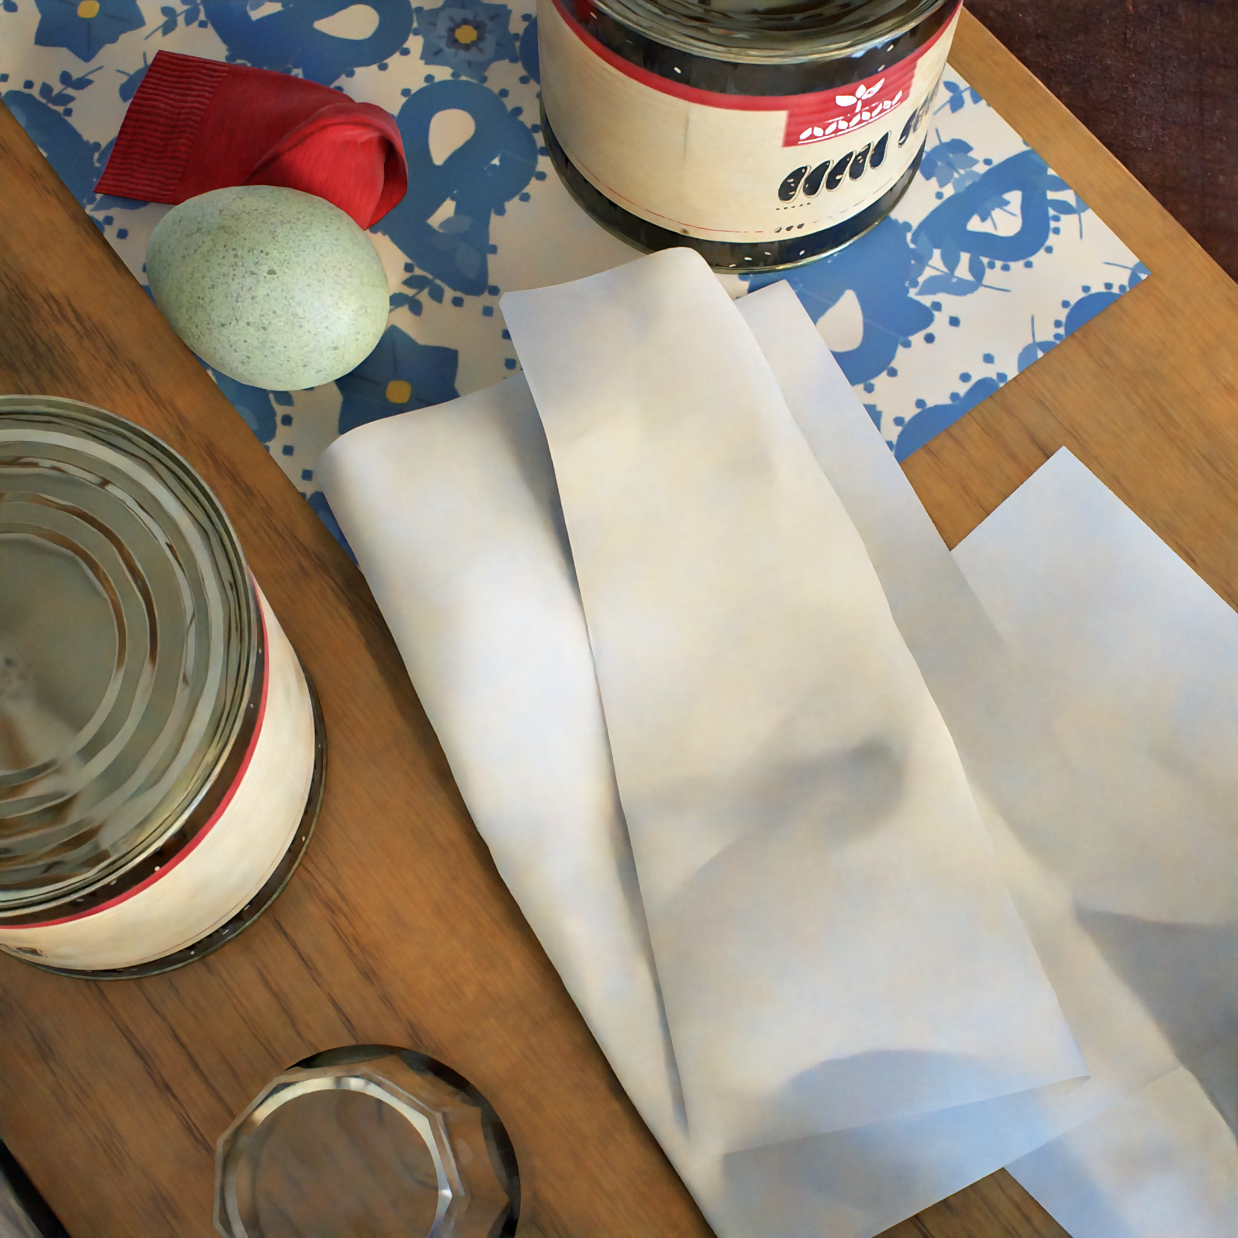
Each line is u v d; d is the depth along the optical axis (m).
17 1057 0.517
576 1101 0.517
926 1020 0.501
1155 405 0.583
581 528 0.541
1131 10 1.664
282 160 0.569
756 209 0.555
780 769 0.533
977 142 0.609
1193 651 0.558
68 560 0.441
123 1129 0.512
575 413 0.542
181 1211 0.506
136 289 0.590
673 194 0.554
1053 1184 0.511
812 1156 0.501
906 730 0.530
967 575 0.564
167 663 0.433
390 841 0.538
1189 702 0.554
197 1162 0.510
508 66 0.616
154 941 0.486
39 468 0.447
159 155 0.601
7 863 0.417
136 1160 0.509
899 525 0.567
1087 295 0.593
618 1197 0.509
